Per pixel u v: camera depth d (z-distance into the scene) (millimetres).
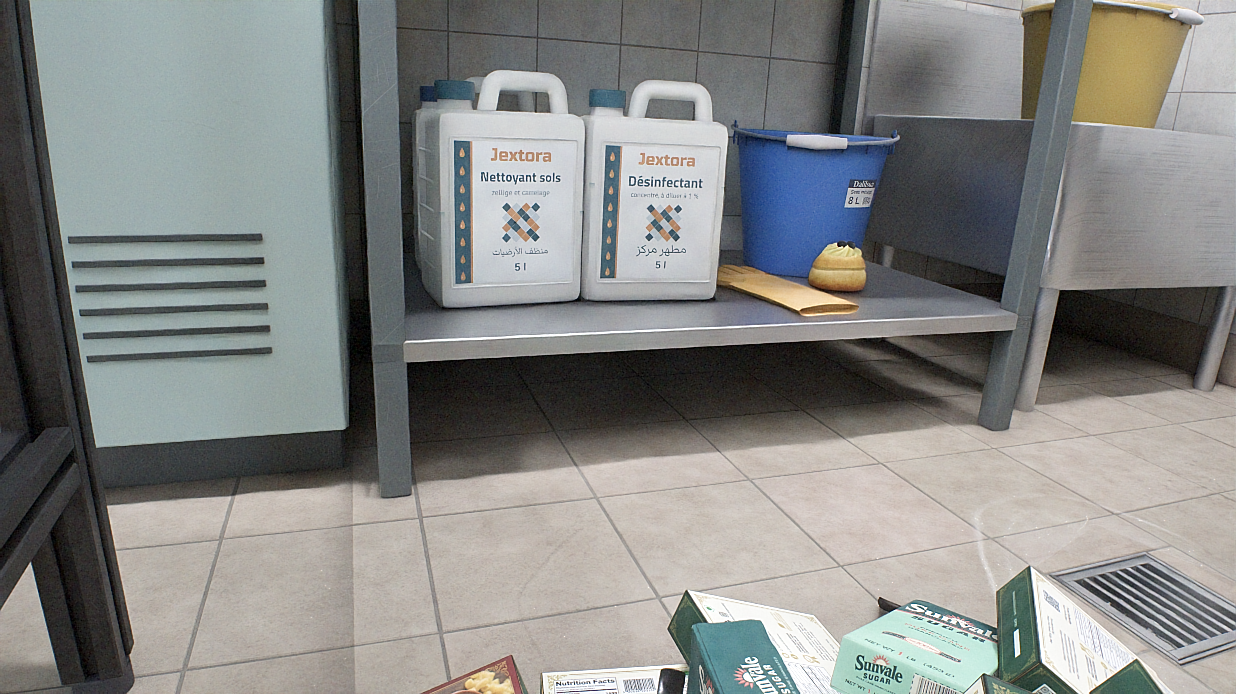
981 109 1593
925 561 778
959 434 1117
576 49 1299
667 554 771
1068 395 1315
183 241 730
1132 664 443
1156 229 1157
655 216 986
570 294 990
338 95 1137
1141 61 1205
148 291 733
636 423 1102
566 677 540
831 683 518
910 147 1394
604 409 1146
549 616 667
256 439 870
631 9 1308
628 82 1346
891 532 833
